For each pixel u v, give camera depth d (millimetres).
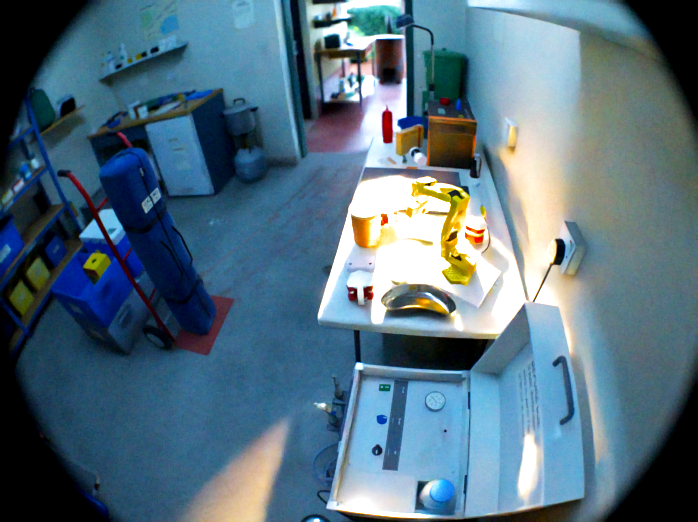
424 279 961
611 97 416
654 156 316
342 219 2401
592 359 481
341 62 4984
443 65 1945
